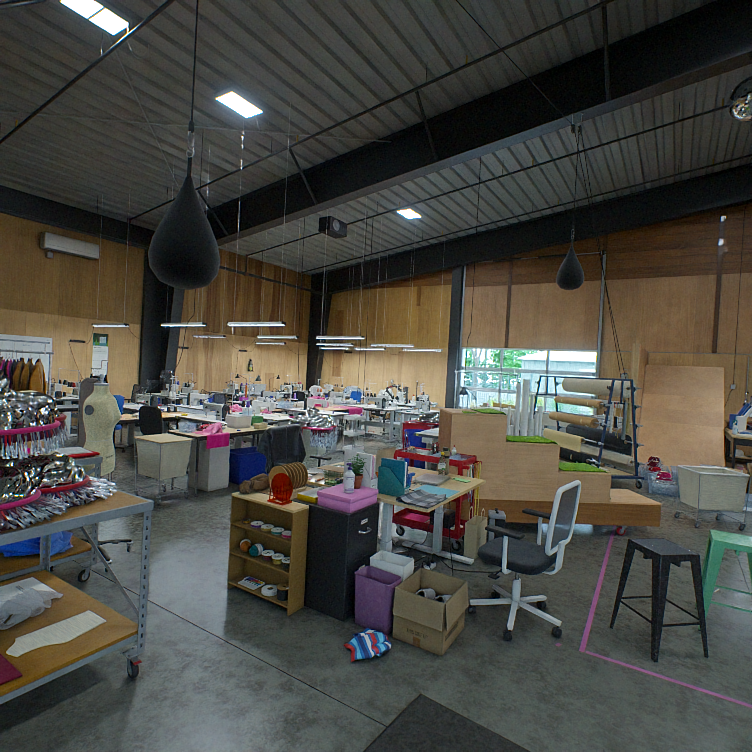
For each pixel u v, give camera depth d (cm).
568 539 319.3
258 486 351.7
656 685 261.2
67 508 227.2
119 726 211.8
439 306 1489.7
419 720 224.4
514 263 1363.8
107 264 1106.8
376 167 880.3
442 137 808.7
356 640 278.7
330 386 1643.9
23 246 964.4
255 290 1494.6
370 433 1128.8
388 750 205.7
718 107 831.9
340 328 1697.7
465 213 1231.5
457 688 249.7
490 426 494.5
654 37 641.3
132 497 250.6
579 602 353.8
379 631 295.8
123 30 574.7
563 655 284.8
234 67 660.4
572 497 312.5
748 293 1075.8
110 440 381.1
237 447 708.8
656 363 1170.4
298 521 316.2
